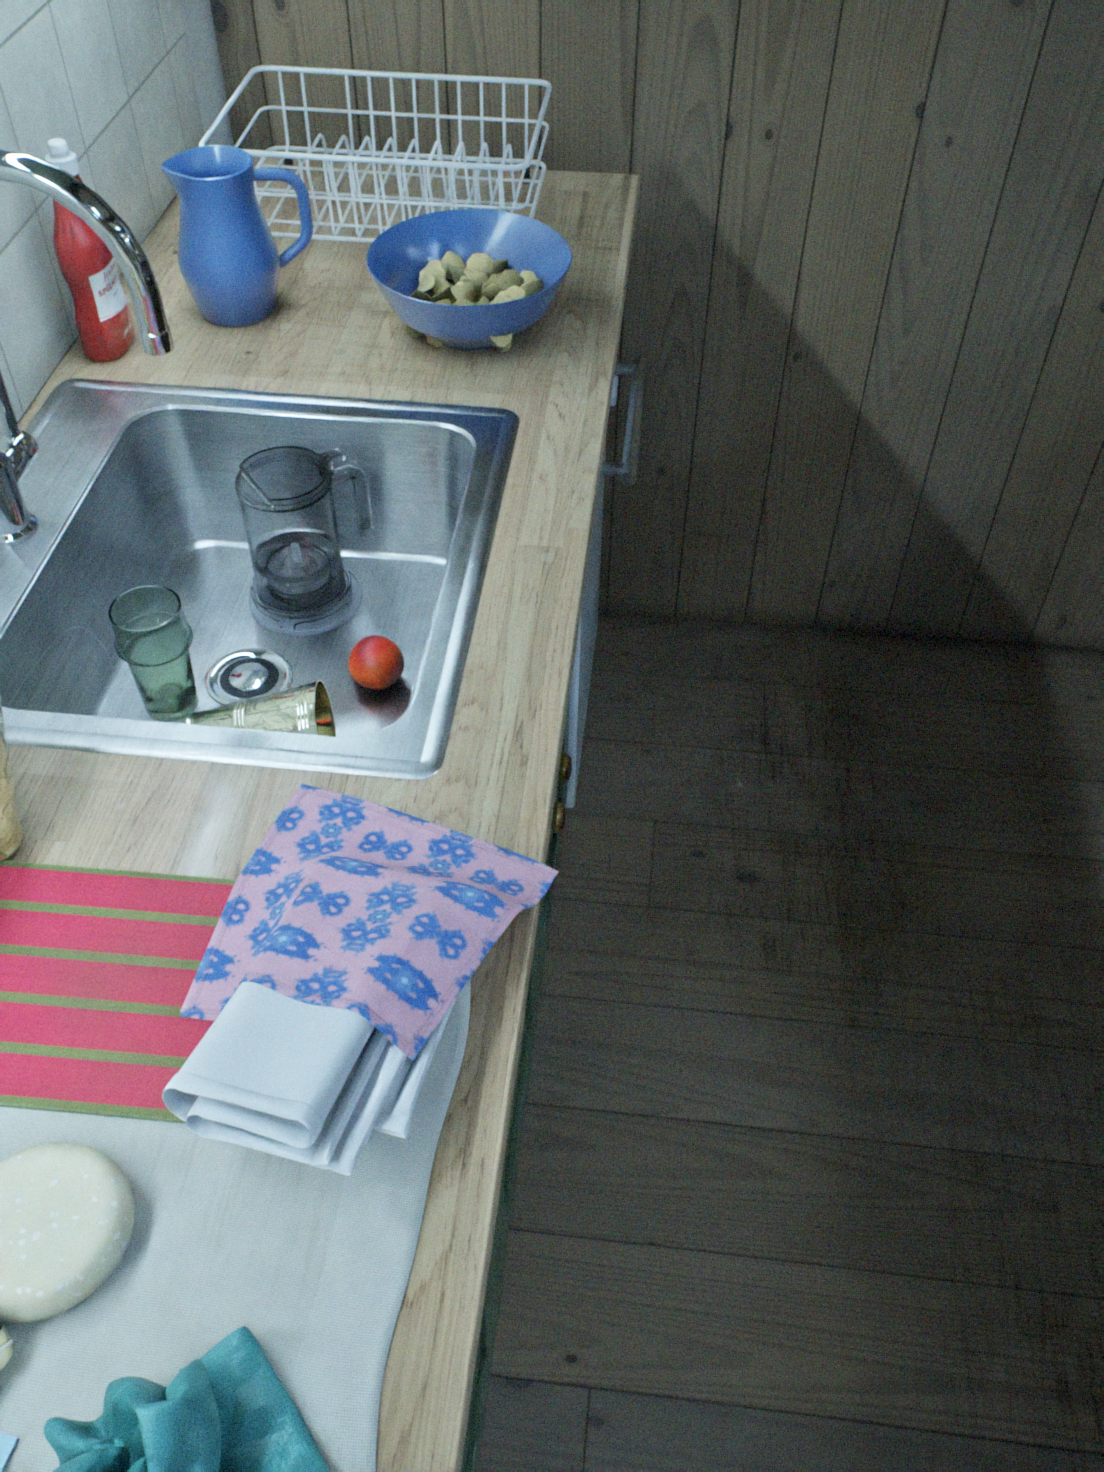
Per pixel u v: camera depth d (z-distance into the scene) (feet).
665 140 6.254
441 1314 2.466
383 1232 2.570
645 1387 5.190
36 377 4.620
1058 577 7.831
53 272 4.685
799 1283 5.472
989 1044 6.254
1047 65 5.850
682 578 8.150
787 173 6.302
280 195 5.217
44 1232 2.462
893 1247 5.579
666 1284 5.465
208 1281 2.505
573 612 3.856
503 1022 2.898
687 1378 5.214
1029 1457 5.034
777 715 7.773
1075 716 7.779
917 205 6.345
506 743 3.487
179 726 3.513
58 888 3.131
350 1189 2.630
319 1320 2.456
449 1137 2.710
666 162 6.327
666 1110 6.006
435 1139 2.704
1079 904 6.827
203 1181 2.642
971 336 6.795
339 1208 2.603
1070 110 5.972
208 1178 2.646
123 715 4.336
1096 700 7.873
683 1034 6.279
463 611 3.837
